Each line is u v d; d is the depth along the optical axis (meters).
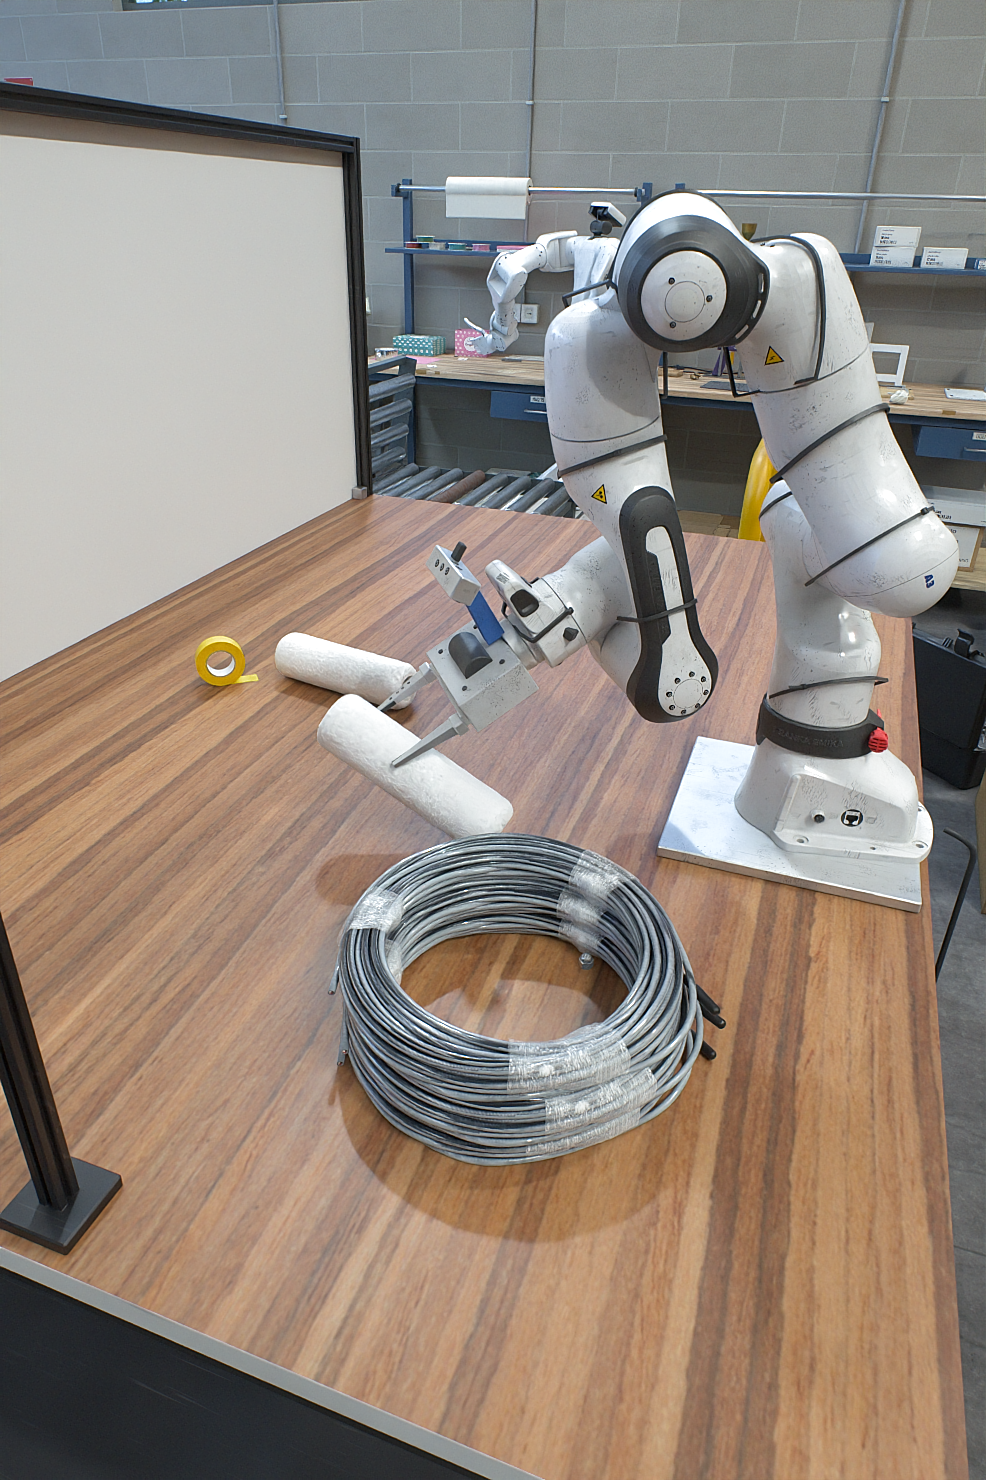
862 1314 0.635
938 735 2.943
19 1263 0.665
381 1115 0.766
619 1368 0.602
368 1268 0.655
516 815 1.150
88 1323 1.284
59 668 1.483
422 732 1.327
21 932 0.947
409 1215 0.690
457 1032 0.726
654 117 4.290
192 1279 0.646
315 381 2.120
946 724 2.906
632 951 0.864
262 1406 1.200
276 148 1.833
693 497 4.985
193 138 1.613
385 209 4.858
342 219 2.103
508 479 3.561
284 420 2.032
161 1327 0.632
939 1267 0.665
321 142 1.920
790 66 4.044
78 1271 0.649
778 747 1.073
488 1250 0.668
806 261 0.804
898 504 0.883
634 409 0.889
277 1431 1.176
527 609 0.989
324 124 4.774
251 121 1.701
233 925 0.964
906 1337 0.622
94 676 1.461
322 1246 0.668
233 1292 0.639
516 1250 0.669
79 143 1.390
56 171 1.361
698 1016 0.814
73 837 1.091
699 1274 0.656
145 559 1.694
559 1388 0.591
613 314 0.859
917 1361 0.610
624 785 1.216
